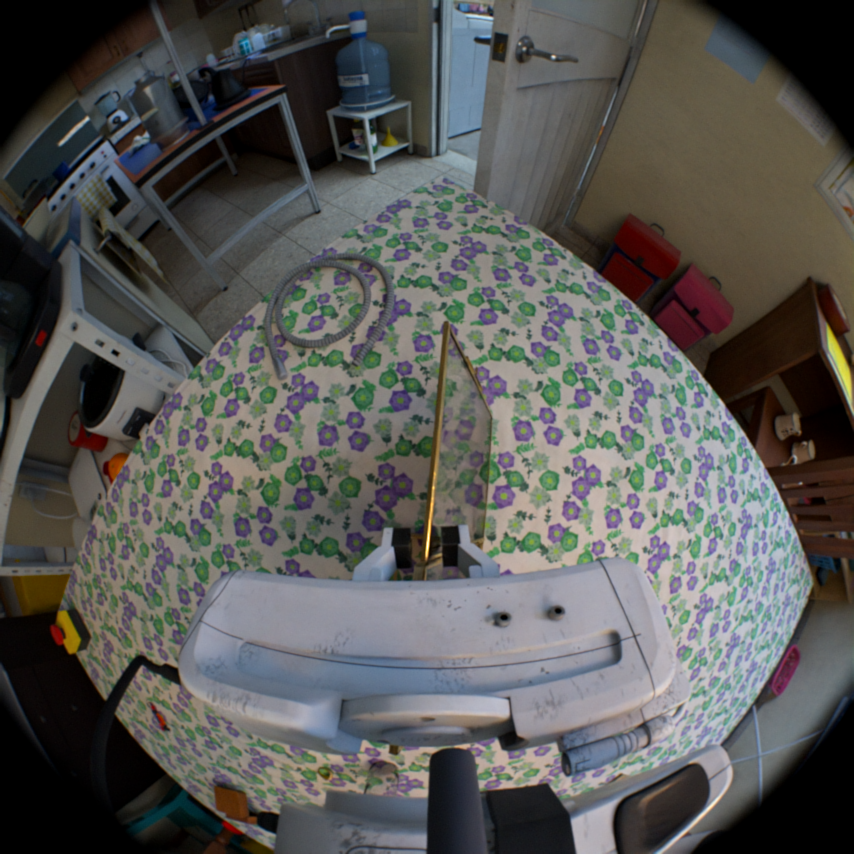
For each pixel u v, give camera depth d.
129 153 0.664
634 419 0.358
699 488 0.333
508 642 0.094
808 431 0.719
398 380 0.371
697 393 0.367
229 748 0.237
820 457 0.587
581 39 0.247
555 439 0.353
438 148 1.435
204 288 1.274
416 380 0.371
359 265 0.414
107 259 0.443
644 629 0.085
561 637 0.092
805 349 0.455
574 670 0.080
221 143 1.234
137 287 0.586
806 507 0.378
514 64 0.263
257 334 0.390
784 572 0.282
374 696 0.069
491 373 0.372
